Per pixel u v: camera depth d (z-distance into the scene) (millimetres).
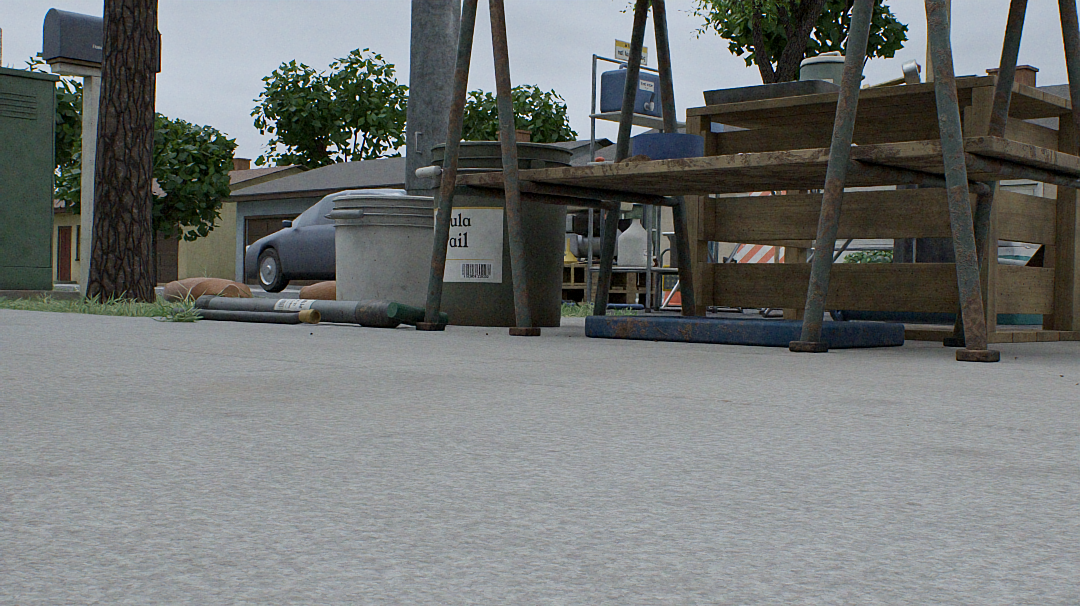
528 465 505
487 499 420
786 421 708
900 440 625
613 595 290
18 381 869
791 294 2447
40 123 4905
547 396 843
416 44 3958
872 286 2325
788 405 814
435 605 277
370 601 279
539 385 941
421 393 844
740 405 806
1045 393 976
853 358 1485
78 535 345
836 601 289
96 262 4317
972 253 1481
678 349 1637
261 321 2381
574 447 567
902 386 1019
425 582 299
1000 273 2253
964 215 1484
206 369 1036
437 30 3939
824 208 1613
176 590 286
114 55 4319
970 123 2155
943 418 748
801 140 2433
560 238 2557
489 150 2466
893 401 866
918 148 1578
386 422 656
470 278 2486
